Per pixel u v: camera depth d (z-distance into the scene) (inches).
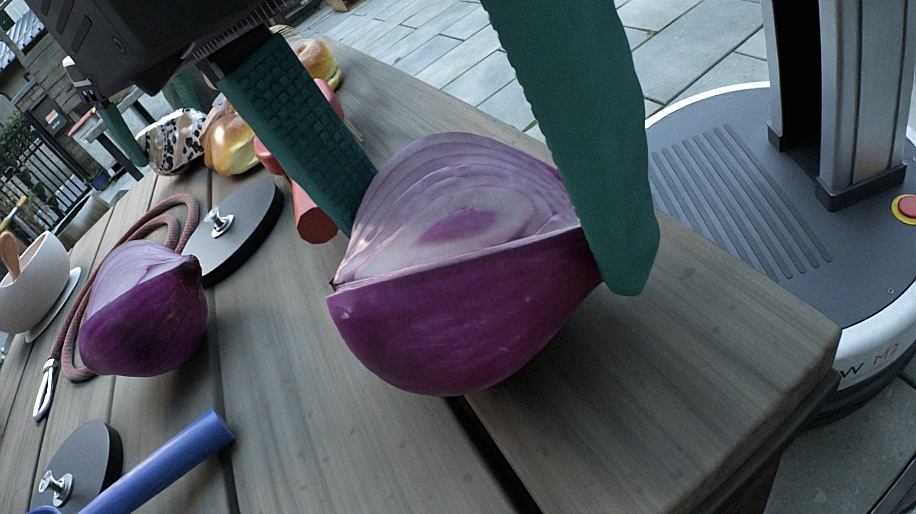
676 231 5.91
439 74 77.92
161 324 7.71
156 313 7.65
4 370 16.51
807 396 4.60
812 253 19.31
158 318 7.66
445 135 5.22
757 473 4.49
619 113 2.99
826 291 17.95
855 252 18.23
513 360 4.38
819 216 20.28
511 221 4.70
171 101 100.32
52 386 12.01
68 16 2.14
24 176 79.03
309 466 6.09
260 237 10.81
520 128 56.07
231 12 2.41
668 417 4.49
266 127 4.95
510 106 60.47
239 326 9.11
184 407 8.24
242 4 2.45
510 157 4.82
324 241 7.79
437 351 4.08
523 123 56.50
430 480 5.22
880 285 16.73
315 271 9.08
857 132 17.13
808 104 22.56
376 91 13.90
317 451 6.21
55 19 2.26
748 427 4.03
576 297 4.34
